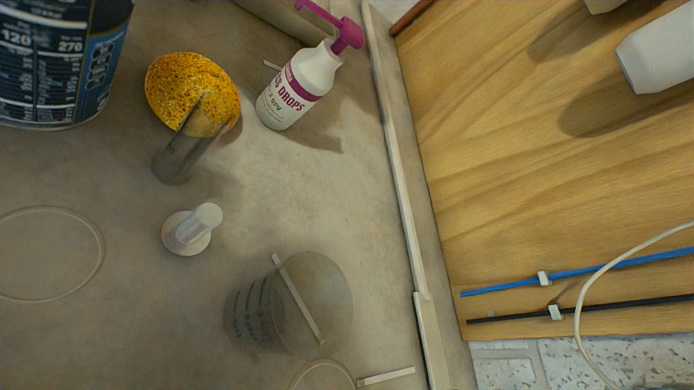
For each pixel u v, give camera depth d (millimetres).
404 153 495
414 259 396
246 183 279
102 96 202
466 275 435
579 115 367
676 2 321
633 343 318
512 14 449
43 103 172
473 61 483
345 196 364
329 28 422
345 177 376
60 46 143
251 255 259
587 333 329
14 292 162
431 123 522
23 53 141
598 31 367
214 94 244
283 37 386
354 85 462
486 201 432
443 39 533
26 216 175
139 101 239
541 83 404
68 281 177
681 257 288
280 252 279
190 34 292
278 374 241
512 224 402
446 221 471
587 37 375
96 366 173
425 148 523
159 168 232
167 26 278
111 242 197
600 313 324
